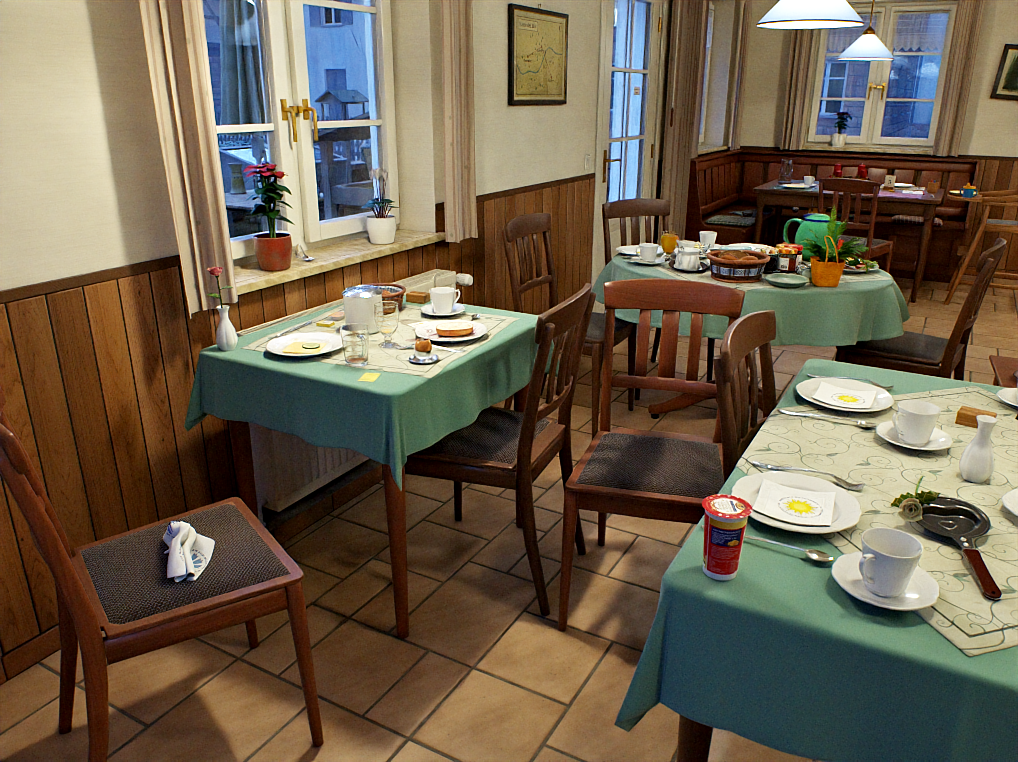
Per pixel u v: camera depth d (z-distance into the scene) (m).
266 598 1.624
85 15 1.876
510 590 2.376
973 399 1.824
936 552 1.209
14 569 1.955
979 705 0.953
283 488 2.571
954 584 1.129
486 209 3.624
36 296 1.889
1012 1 5.923
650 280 2.284
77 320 1.990
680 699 1.157
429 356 2.053
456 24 3.039
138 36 2.004
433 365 2.035
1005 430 1.654
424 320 2.440
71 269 1.959
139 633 1.503
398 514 2.017
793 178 7.026
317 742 1.791
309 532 2.684
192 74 2.070
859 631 1.031
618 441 2.264
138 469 2.226
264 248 2.535
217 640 2.148
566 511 2.066
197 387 2.164
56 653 2.089
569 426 2.426
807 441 1.598
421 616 2.255
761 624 1.072
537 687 1.985
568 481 2.061
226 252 2.239
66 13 1.836
